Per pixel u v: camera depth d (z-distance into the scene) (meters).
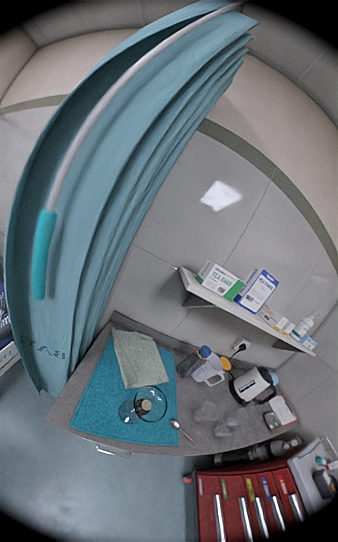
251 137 0.292
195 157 0.355
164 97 0.086
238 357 0.645
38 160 0.097
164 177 0.330
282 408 0.370
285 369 0.618
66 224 0.143
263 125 0.255
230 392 0.458
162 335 0.594
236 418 0.314
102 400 0.258
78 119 0.087
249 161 0.330
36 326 0.209
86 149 0.108
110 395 0.284
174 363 0.532
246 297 0.358
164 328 0.598
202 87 0.115
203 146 0.335
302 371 0.483
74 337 0.288
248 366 0.656
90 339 0.504
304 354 0.543
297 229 0.384
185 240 0.460
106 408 0.240
